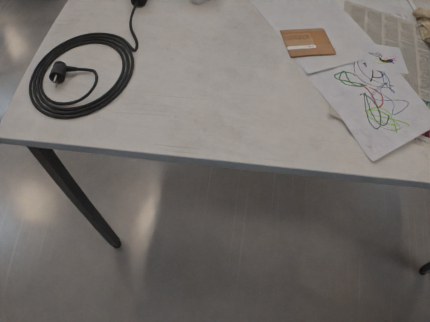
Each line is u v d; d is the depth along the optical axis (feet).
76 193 3.256
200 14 2.752
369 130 2.188
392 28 2.705
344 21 2.717
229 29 2.655
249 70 2.442
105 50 2.576
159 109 2.290
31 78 2.442
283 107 2.285
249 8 2.786
